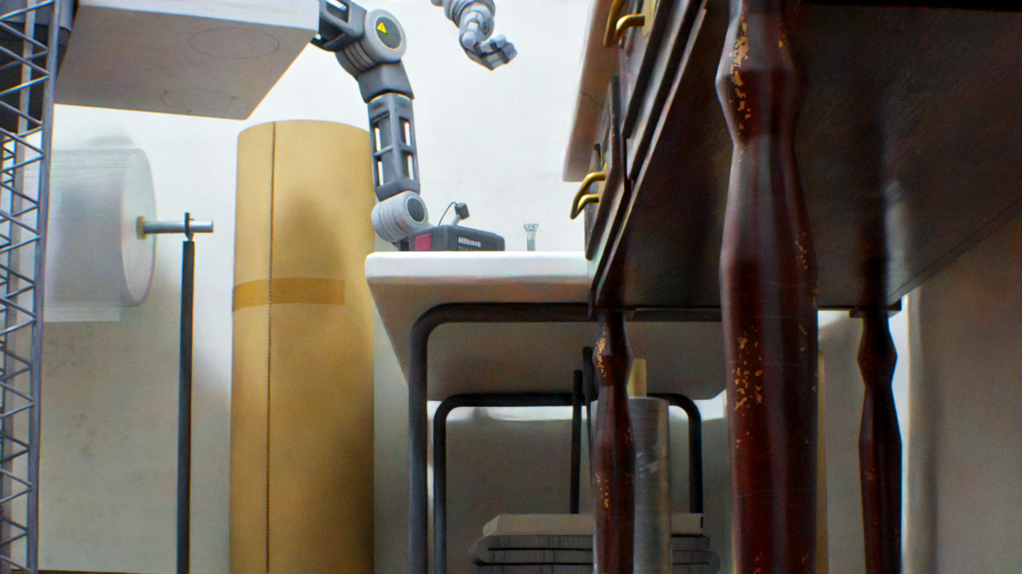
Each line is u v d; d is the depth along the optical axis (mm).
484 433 3119
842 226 1273
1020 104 938
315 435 2812
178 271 3150
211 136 3187
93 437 3104
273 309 2841
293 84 3203
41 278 1854
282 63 2230
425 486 1978
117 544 3078
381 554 3085
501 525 2235
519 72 3214
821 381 1756
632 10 1090
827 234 1302
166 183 3173
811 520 709
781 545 701
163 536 3082
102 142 3182
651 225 1270
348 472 2840
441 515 2906
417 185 2620
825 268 1443
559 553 2218
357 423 2869
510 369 2625
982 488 1460
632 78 1140
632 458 1623
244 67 2244
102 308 3138
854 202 1192
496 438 3118
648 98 1031
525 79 3213
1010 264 1375
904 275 1475
